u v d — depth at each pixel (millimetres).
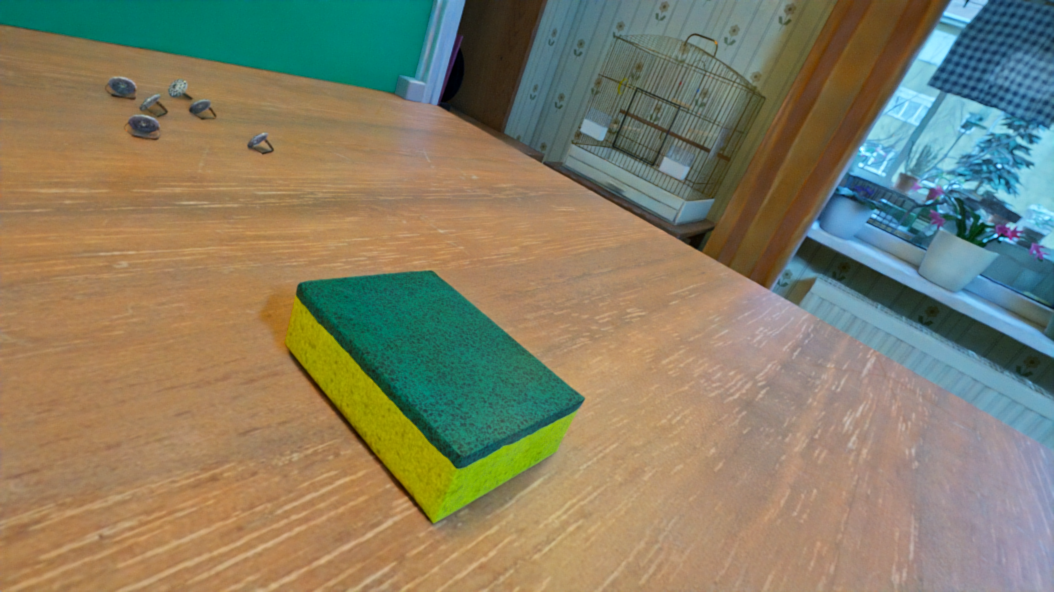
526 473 207
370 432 184
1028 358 1454
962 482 331
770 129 1532
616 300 389
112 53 475
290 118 492
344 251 309
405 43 734
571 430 240
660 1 1833
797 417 329
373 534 162
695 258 564
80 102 360
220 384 192
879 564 234
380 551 158
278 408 192
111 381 176
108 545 134
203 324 215
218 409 182
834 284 1627
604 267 441
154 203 282
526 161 680
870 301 1594
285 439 181
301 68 647
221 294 236
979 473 352
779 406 333
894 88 1336
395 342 193
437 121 701
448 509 171
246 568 141
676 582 187
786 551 220
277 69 627
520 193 543
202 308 224
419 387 177
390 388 174
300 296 202
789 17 1626
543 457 214
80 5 469
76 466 148
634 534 199
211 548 142
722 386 330
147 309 211
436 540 168
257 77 577
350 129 529
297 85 608
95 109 359
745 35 1704
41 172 269
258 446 175
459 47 1418
